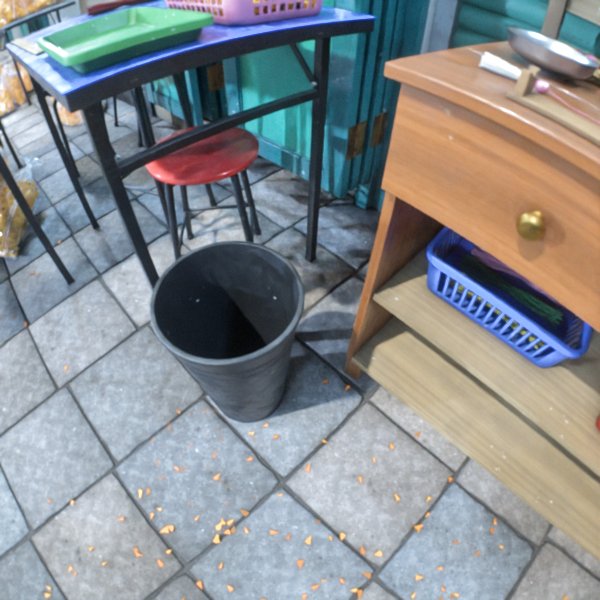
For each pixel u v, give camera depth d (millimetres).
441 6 765
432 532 720
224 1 443
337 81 878
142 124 889
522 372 592
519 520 719
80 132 1819
